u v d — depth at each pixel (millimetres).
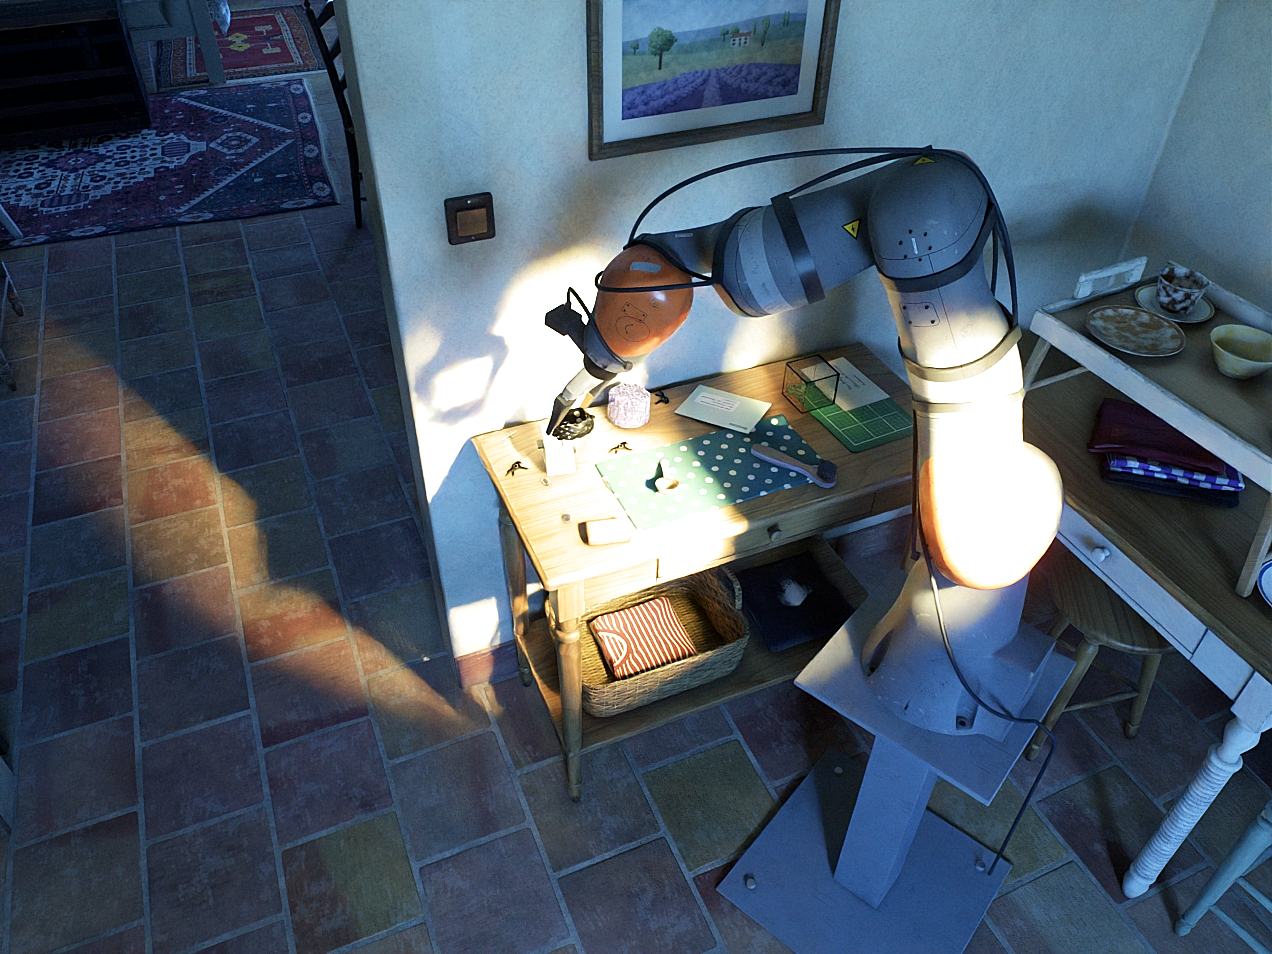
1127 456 1847
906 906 1938
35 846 2025
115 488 2890
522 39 1485
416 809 2103
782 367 2075
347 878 1982
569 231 1720
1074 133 2069
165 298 3735
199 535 2742
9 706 2292
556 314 1464
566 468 1792
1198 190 2144
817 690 1522
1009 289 2289
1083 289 1810
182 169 4635
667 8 1542
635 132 1651
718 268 1223
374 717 2284
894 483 1802
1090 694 2354
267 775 2162
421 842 2045
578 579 1607
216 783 2145
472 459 1945
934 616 1392
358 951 1871
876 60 1762
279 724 2264
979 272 1096
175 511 2817
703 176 1124
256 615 2518
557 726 2036
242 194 4429
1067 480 1817
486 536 2088
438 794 2131
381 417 3170
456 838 2053
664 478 1762
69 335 3529
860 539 2645
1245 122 2006
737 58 1644
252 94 5420
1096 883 1992
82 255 3990
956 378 1170
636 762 2199
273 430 3112
